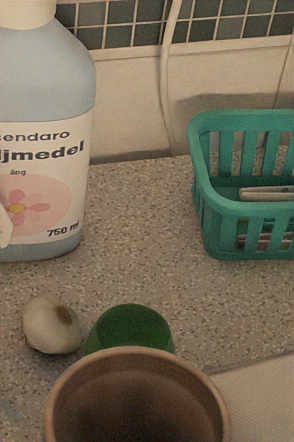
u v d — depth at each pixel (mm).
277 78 943
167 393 661
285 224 809
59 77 692
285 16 890
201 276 832
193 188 883
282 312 815
